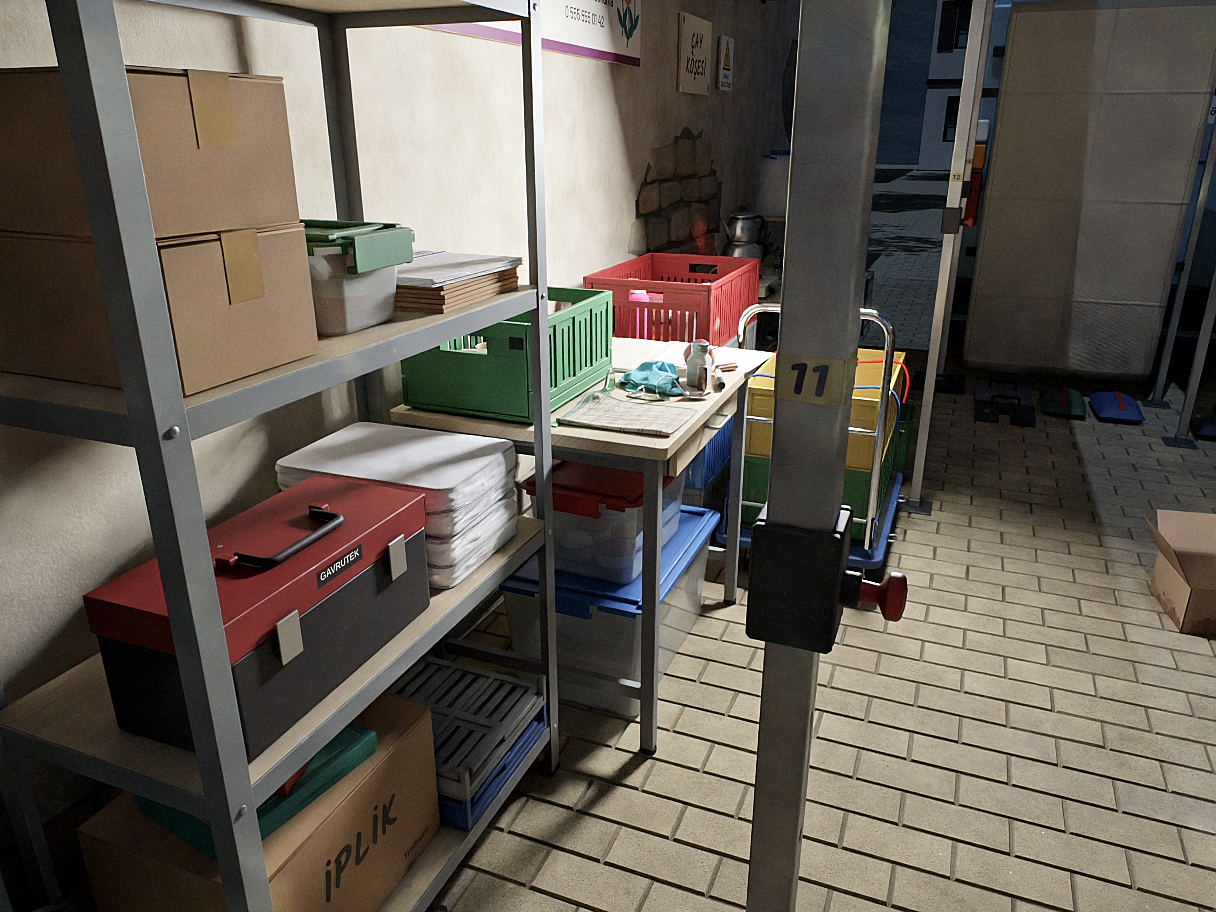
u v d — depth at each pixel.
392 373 1.909
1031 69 4.008
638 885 1.544
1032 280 4.290
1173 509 3.093
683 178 3.640
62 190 0.818
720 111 3.958
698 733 1.934
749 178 4.596
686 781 1.791
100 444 1.263
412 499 1.258
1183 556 2.489
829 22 0.427
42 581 1.209
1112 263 4.146
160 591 1.005
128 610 0.973
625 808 1.719
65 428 0.839
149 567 1.060
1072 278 4.229
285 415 1.615
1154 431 3.898
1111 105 3.950
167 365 0.790
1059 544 2.828
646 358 2.150
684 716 1.990
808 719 0.565
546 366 1.521
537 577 1.966
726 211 4.245
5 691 1.195
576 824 1.680
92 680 1.155
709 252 4.078
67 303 0.867
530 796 1.754
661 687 2.094
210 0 1.246
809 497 0.510
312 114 1.578
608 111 2.810
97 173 0.717
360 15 1.447
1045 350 4.375
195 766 0.999
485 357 1.670
